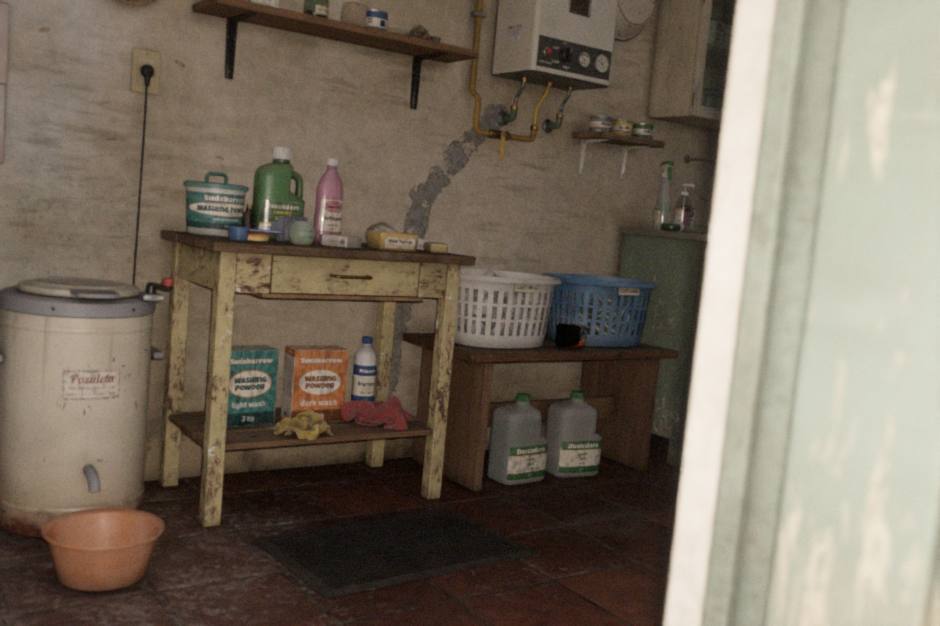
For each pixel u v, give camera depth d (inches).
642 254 142.22
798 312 25.53
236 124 108.66
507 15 124.77
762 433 26.45
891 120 21.33
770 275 25.88
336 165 111.48
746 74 28.54
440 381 109.22
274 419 107.86
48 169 97.82
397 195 122.29
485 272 128.36
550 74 122.31
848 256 22.23
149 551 80.30
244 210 110.65
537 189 135.50
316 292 98.60
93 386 83.94
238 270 93.42
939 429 20.16
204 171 107.27
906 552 20.76
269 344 114.85
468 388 116.68
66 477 83.97
